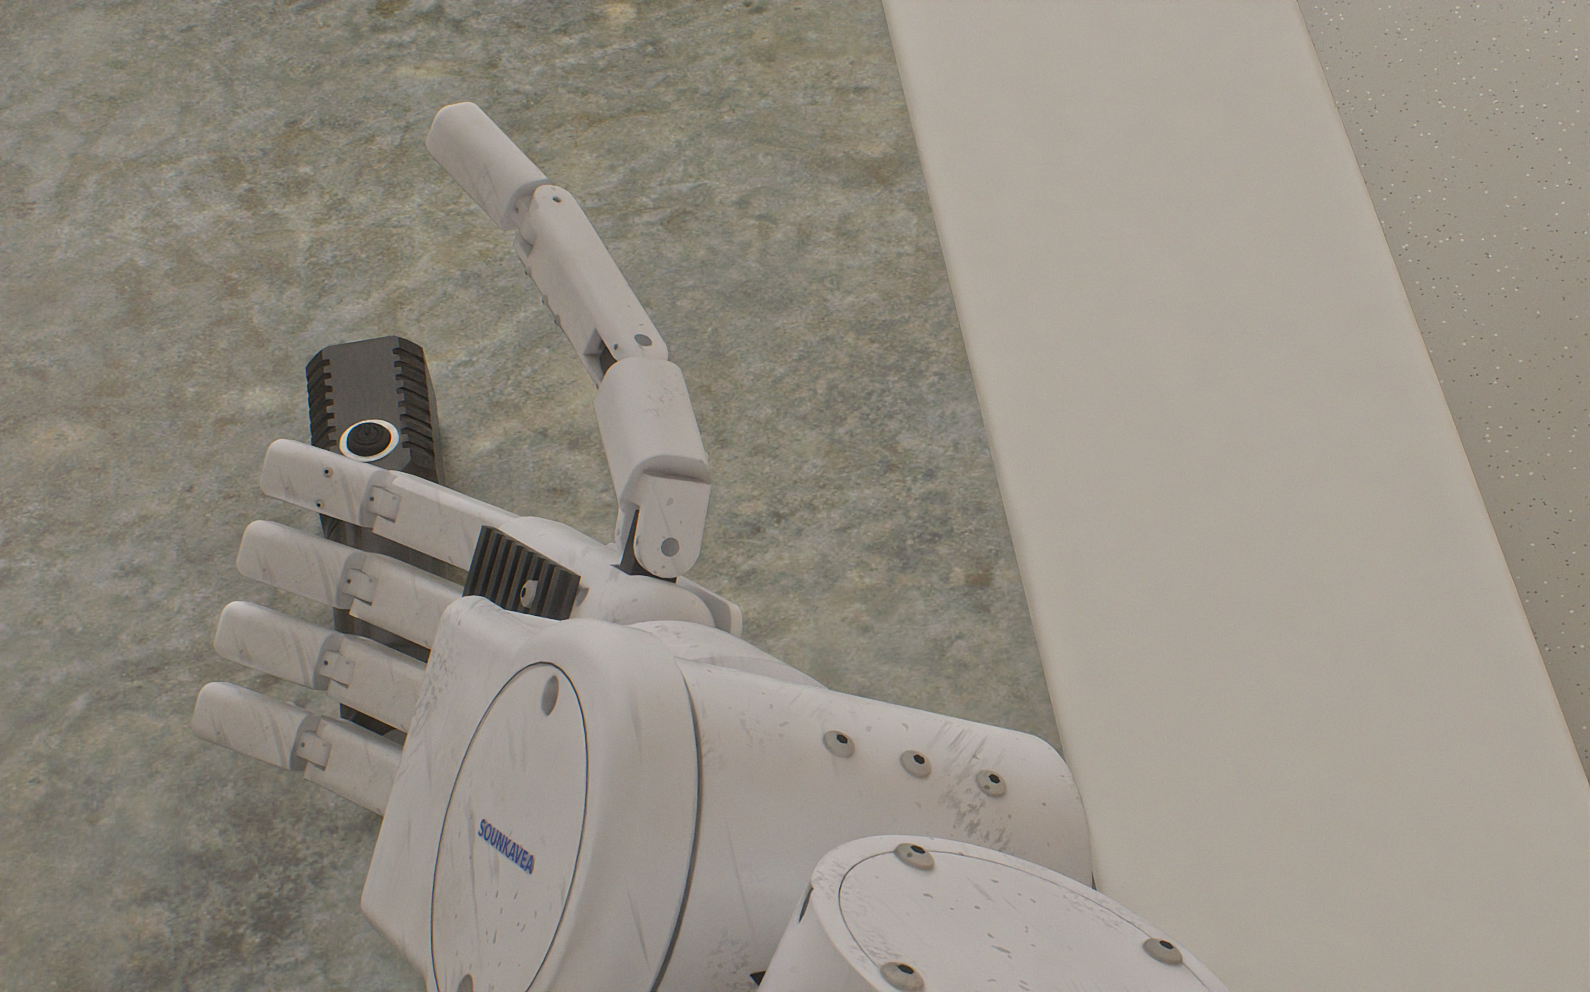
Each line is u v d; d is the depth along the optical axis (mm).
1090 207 1011
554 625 594
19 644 900
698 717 575
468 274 993
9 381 968
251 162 1029
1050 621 902
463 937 593
